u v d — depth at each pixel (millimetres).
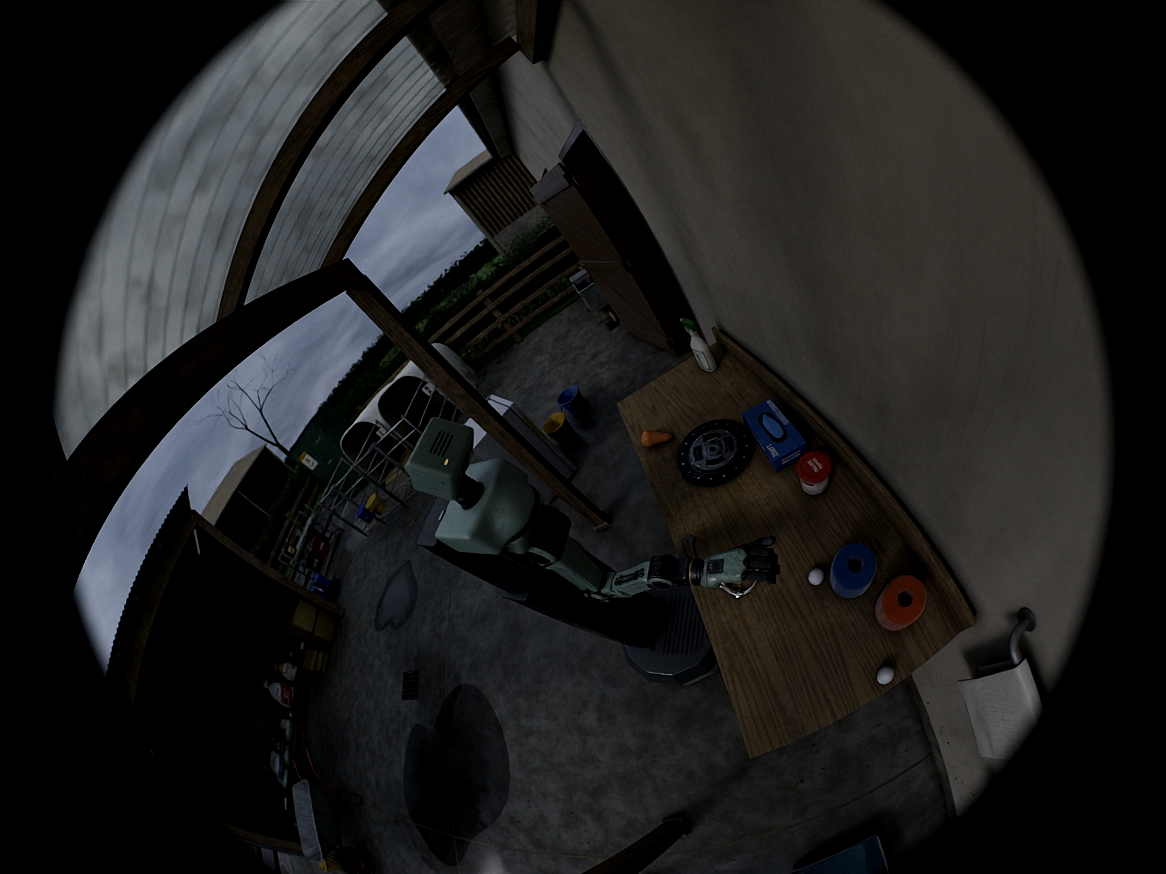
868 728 711
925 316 309
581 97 832
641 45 377
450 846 1008
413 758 1685
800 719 483
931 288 268
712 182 659
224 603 2950
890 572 561
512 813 1152
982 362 225
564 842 923
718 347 1472
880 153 203
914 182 186
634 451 2651
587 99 813
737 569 636
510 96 1541
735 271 915
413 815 1263
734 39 220
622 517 2305
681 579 715
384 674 2500
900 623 420
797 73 202
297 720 2682
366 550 4481
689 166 690
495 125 2419
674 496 1117
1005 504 231
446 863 884
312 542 5117
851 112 190
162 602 1571
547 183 2348
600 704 1501
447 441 568
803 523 796
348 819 1271
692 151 618
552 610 943
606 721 1412
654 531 2088
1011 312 142
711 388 1336
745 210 626
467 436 588
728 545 896
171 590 1864
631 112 682
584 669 1700
